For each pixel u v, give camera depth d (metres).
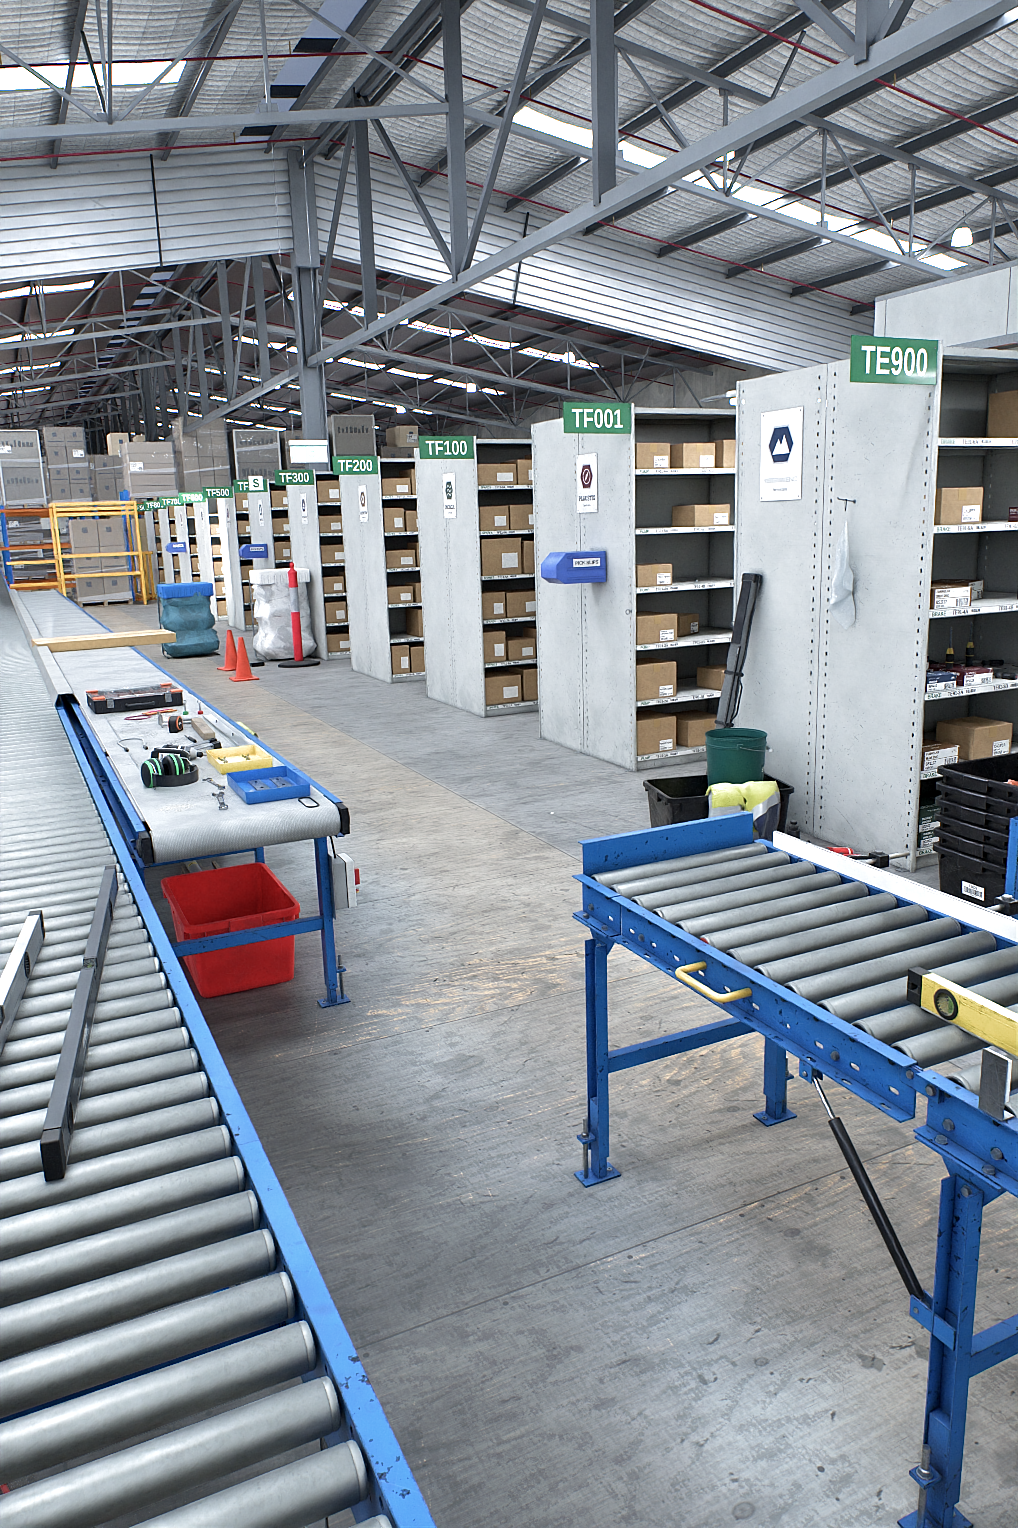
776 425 5.105
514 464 8.432
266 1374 1.071
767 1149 2.677
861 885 2.362
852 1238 2.338
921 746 4.546
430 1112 2.898
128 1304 1.174
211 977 3.632
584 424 6.090
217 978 3.642
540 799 6.098
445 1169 2.640
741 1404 1.911
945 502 4.412
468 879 4.777
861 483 4.666
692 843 2.642
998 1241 2.311
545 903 4.447
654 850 2.595
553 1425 1.880
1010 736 4.858
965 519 4.477
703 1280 2.226
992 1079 1.451
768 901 2.275
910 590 4.491
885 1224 1.688
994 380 5.161
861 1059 1.720
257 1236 1.251
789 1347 2.038
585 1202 2.494
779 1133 2.745
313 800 3.206
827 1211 2.432
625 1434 1.856
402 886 4.714
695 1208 2.459
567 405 6.023
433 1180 2.597
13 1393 1.050
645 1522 1.691
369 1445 0.970
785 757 5.357
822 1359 2.006
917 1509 1.690
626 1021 3.384
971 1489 1.727
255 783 3.425
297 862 5.100
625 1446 1.832
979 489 4.482
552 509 7.225
